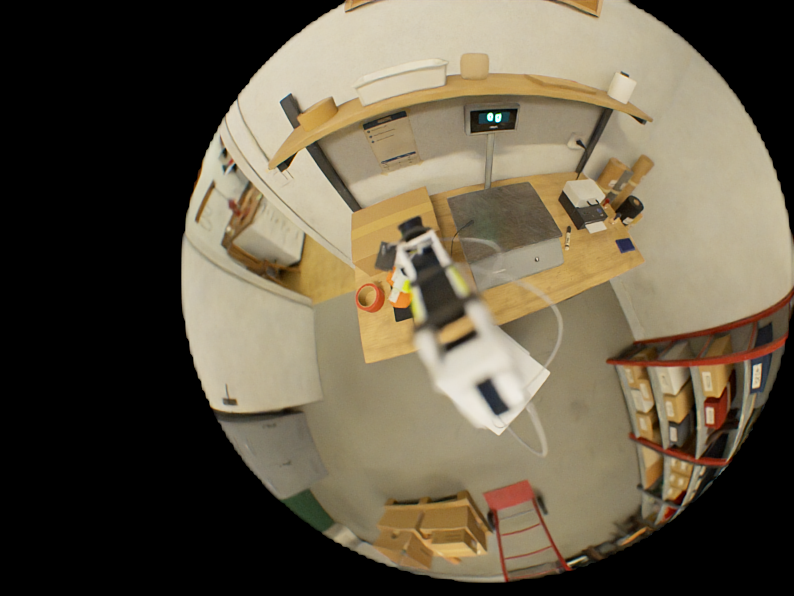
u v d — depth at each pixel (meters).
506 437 1.125
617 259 0.742
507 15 0.206
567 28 0.239
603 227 0.751
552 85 0.333
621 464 0.953
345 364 1.248
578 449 1.067
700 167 0.534
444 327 0.230
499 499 0.871
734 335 0.478
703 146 0.449
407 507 0.697
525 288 0.669
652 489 0.616
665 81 0.357
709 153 0.433
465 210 0.662
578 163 0.929
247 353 0.514
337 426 1.014
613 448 1.041
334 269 1.569
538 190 0.869
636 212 0.787
